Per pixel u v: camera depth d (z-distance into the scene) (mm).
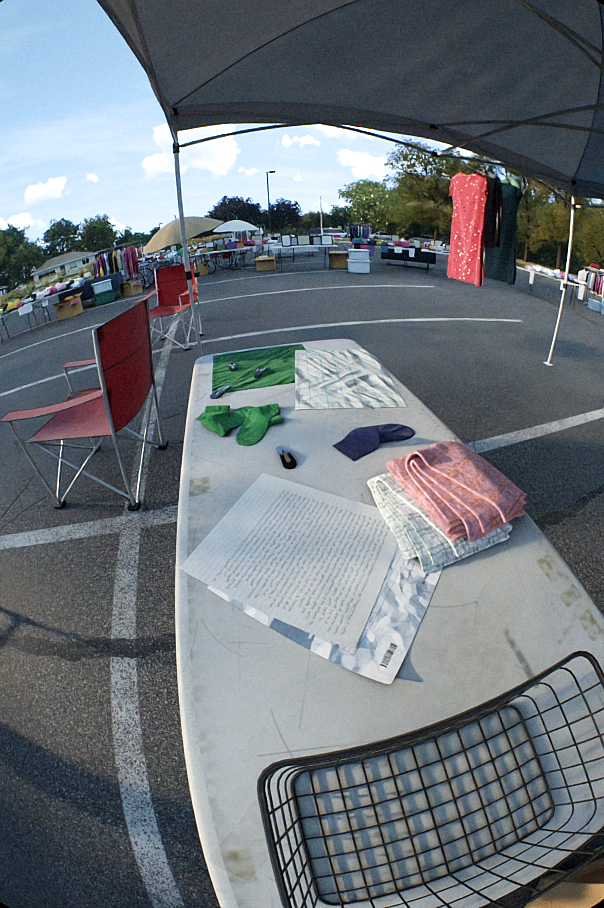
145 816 489
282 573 458
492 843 123
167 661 968
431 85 1044
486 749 230
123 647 993
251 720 292
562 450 1811
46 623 1020
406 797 203
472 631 360
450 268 2434
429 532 471
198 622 396
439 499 491
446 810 179
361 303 5017
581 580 1067
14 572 1202
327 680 331
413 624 381
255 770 242
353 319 4186
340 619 396
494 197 1761
